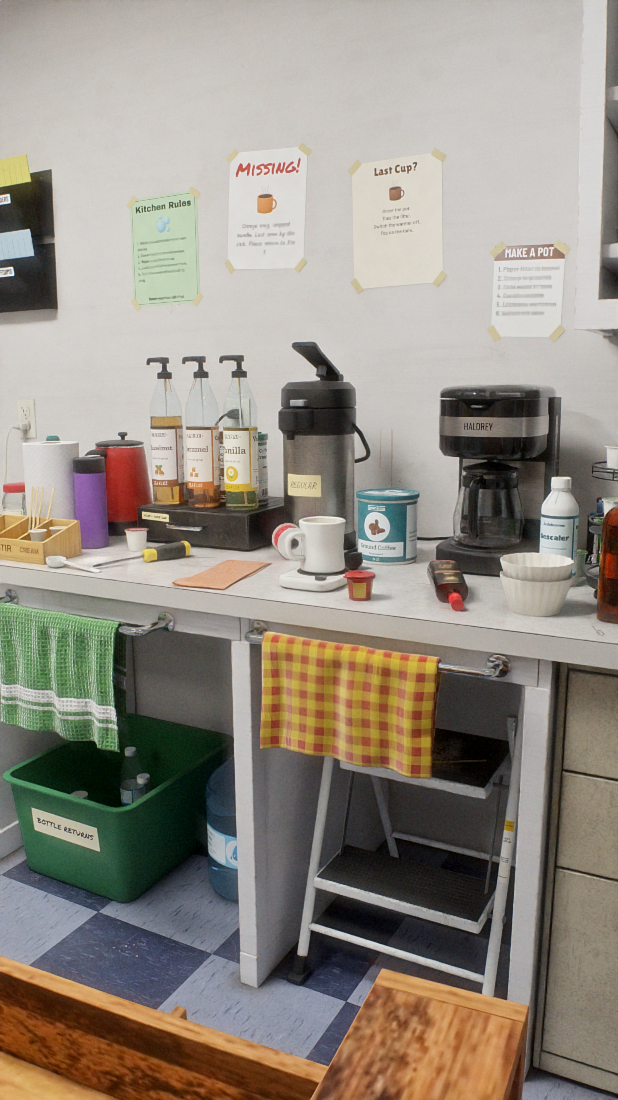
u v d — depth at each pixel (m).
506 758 1.633
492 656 1.286
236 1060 0.547
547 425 1.618
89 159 2.279
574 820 1.296
